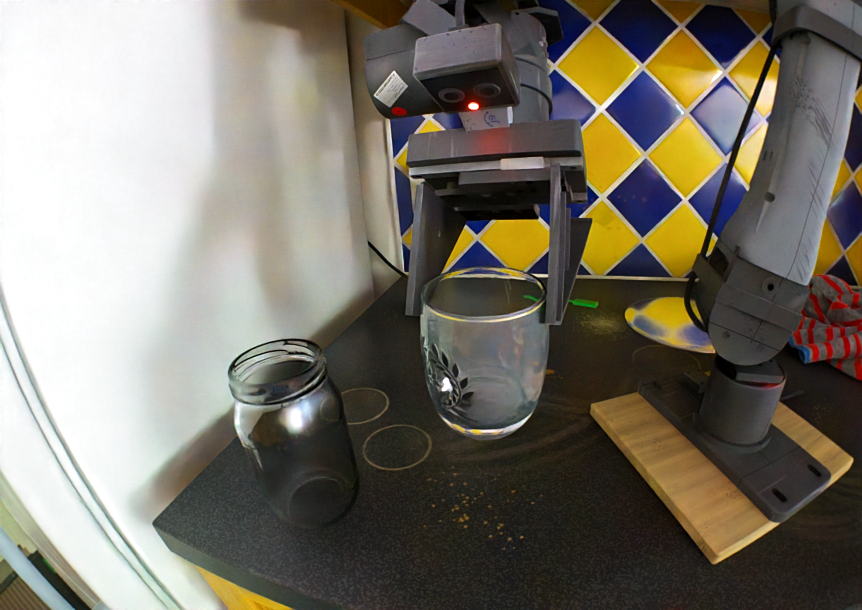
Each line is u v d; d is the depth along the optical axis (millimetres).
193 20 317
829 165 162
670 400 315
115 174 270
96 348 262
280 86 472
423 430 354
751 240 202
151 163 305
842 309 364
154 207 314
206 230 379
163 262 329
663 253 636
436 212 239
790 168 178
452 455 320
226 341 414
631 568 200
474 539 240
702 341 435
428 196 227
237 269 428
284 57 471
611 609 177
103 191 261
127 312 292
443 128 667
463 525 252
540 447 318
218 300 401
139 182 295
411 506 272
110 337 275
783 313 203
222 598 303
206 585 349
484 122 207
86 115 233
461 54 161
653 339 460
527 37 225
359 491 289
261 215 463
